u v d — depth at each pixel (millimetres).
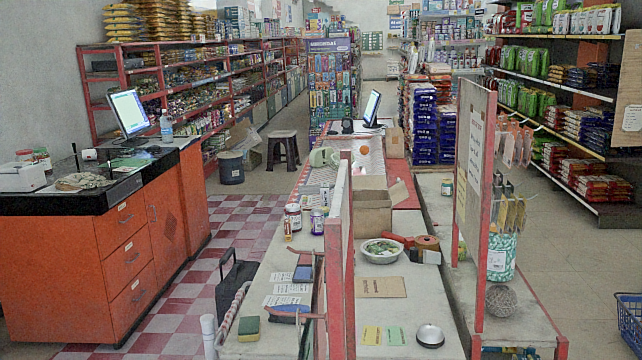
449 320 1544
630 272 3349
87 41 4151
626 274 3325
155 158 3218
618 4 3925
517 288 1676
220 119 6630
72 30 3941
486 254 1346
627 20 4316
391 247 1978
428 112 3375
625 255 3597
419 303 1648
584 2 4954
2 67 3180
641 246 3729
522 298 1613
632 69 3676
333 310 715
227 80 7540
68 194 2517
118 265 2759
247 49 8460
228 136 7134
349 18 17083
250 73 8930
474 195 1434
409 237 2059
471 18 7276
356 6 16945
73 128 3936
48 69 3638
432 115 3404
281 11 13630
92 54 4223
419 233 2219
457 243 1789
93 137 4185
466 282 1731
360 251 2062
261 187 5635
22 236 2604
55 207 2533
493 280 1719
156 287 3245
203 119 6059
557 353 1385
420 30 7461
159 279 3293
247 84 8289
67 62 3870
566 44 5643
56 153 3718
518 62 6561
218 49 6633
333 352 736
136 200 2983
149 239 3152
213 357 2474
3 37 3192
